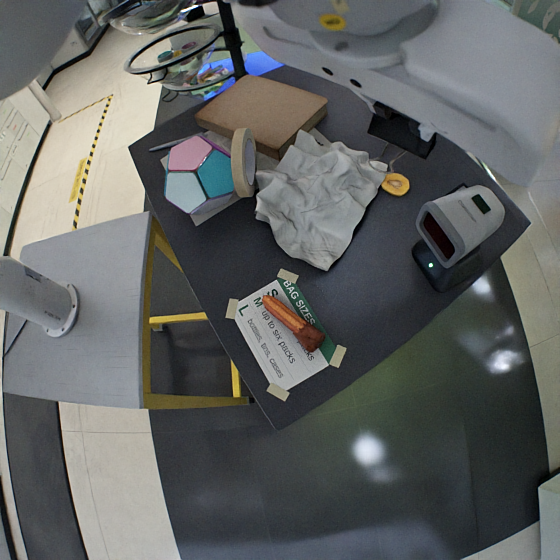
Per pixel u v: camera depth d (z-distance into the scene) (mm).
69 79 2845
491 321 1376
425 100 125
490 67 77
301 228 503
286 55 174
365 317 450
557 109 74
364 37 106
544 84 70
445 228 297
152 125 2108
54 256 601
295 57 170
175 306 1555
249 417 1335
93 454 1289
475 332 1368
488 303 1410
